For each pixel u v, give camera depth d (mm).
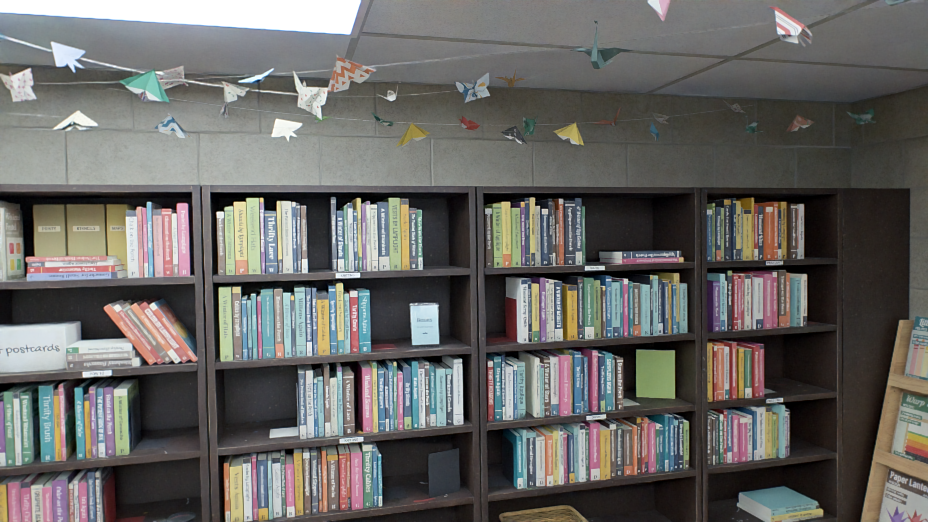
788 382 2846
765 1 1674
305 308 2169
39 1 1567
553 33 1907
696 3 1680
